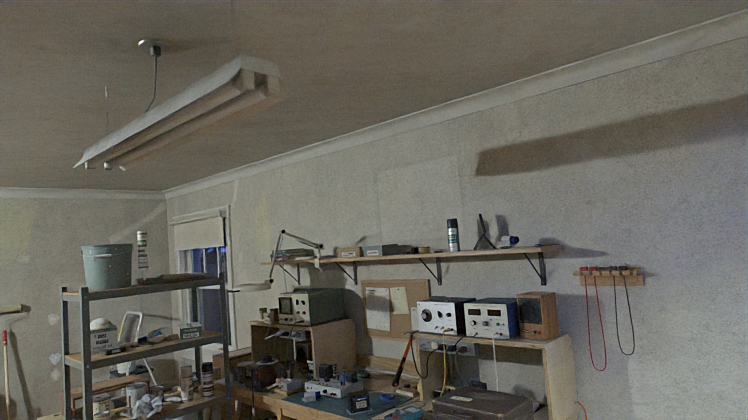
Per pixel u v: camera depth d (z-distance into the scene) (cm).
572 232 221.9
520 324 216.0
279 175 377.7
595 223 214.9
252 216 404.0
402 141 291.6
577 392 220.5
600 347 213.6
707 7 168.5
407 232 289.1
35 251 429.1
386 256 267.1
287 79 206.6
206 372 287.6
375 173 307.0
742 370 179.1
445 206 270.2
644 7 164.6
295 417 262.0
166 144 176.9
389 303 297.6
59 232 443.9
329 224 337.4
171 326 508.5
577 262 220.3
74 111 226.7
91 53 166.4
